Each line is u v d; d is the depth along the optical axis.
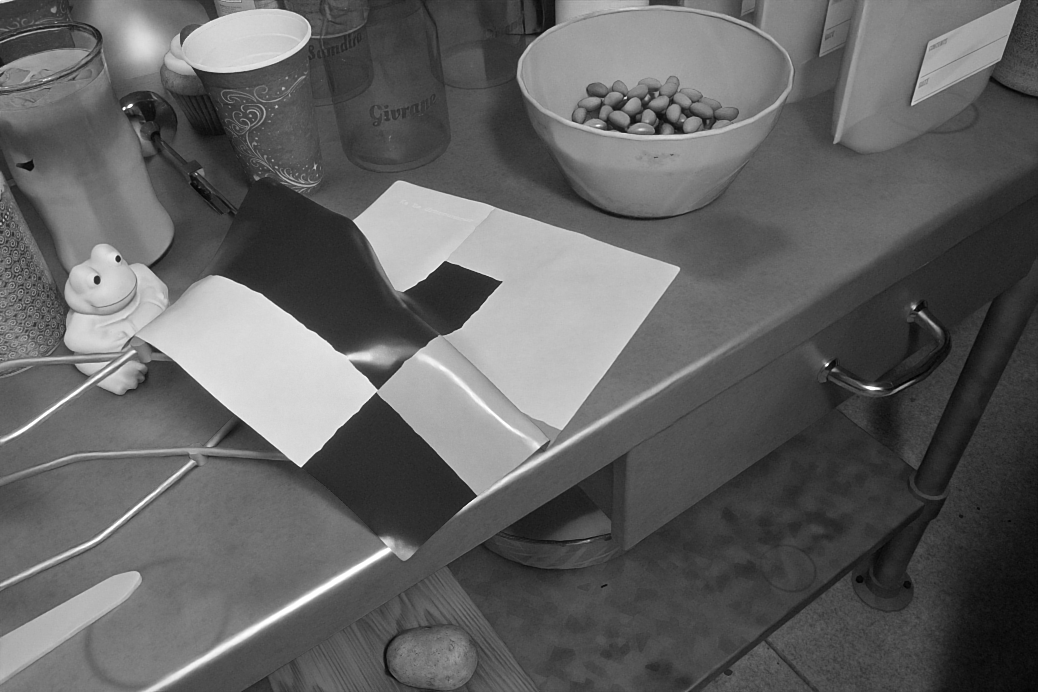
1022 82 0.634
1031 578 1.339
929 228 0.543
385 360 0.381
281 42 0.568
